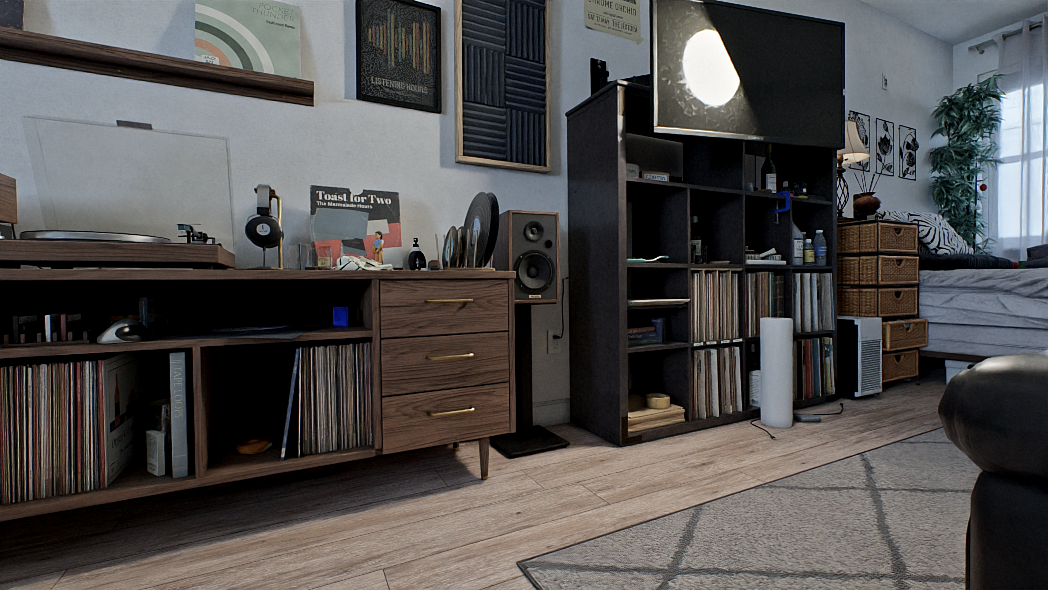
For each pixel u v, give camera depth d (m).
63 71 1.381
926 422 2.130
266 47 1.593
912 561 1.065
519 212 1.765
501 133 1.992
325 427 1.327
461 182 1.956
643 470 1.621
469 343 1.472
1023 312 2.478
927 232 3.175
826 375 2.520
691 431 2.024
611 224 1.870
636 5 2.379
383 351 1.350
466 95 1.921
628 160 2.367
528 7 2.058
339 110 1.733
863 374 2.523
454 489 1.487
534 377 2.126
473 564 1.085
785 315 2.371
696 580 1.007
